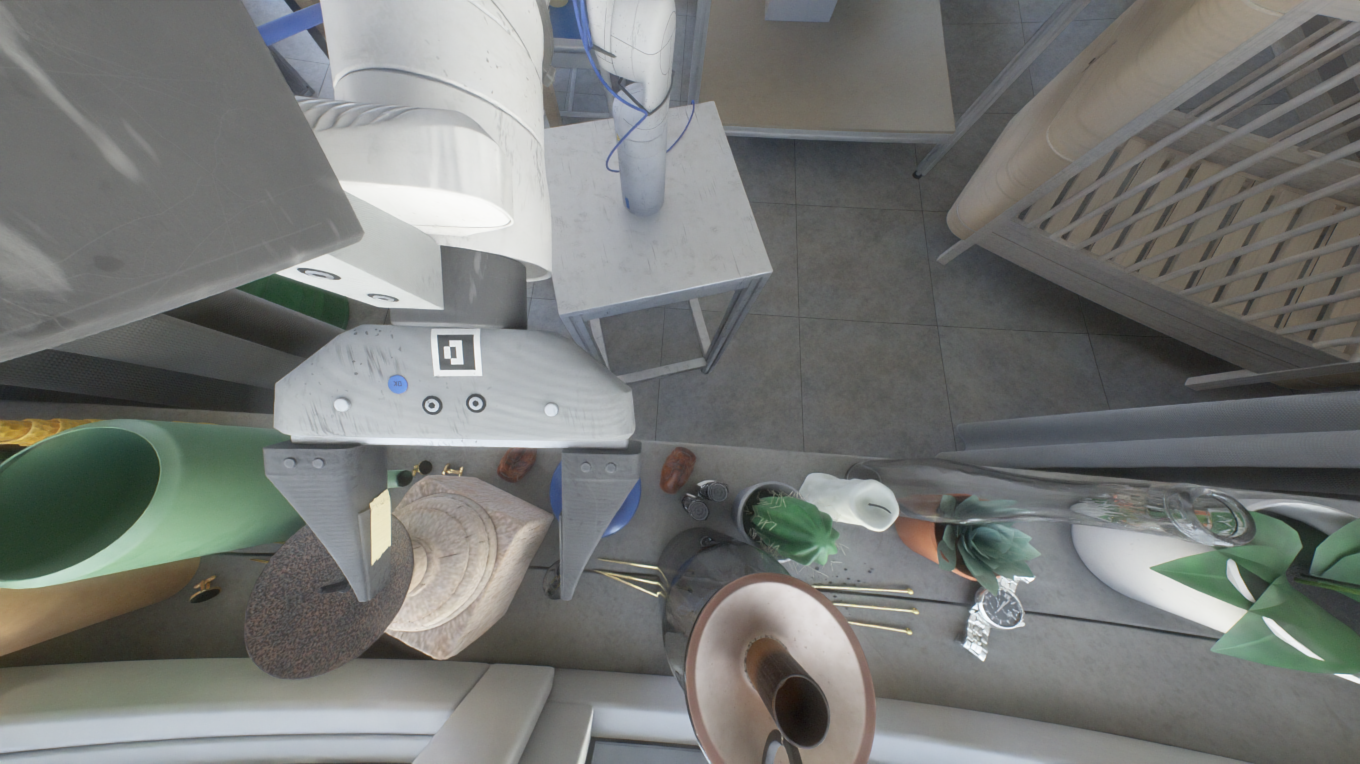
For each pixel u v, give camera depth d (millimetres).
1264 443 701
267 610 206
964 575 352
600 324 1514
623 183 685
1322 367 1243
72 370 452
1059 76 1449
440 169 79
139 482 332
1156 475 930
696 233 736
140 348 408
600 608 397
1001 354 1505
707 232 737
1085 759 336
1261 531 325
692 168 780
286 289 1268
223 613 394
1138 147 1524
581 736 290
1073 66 1383
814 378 1465
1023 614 387
